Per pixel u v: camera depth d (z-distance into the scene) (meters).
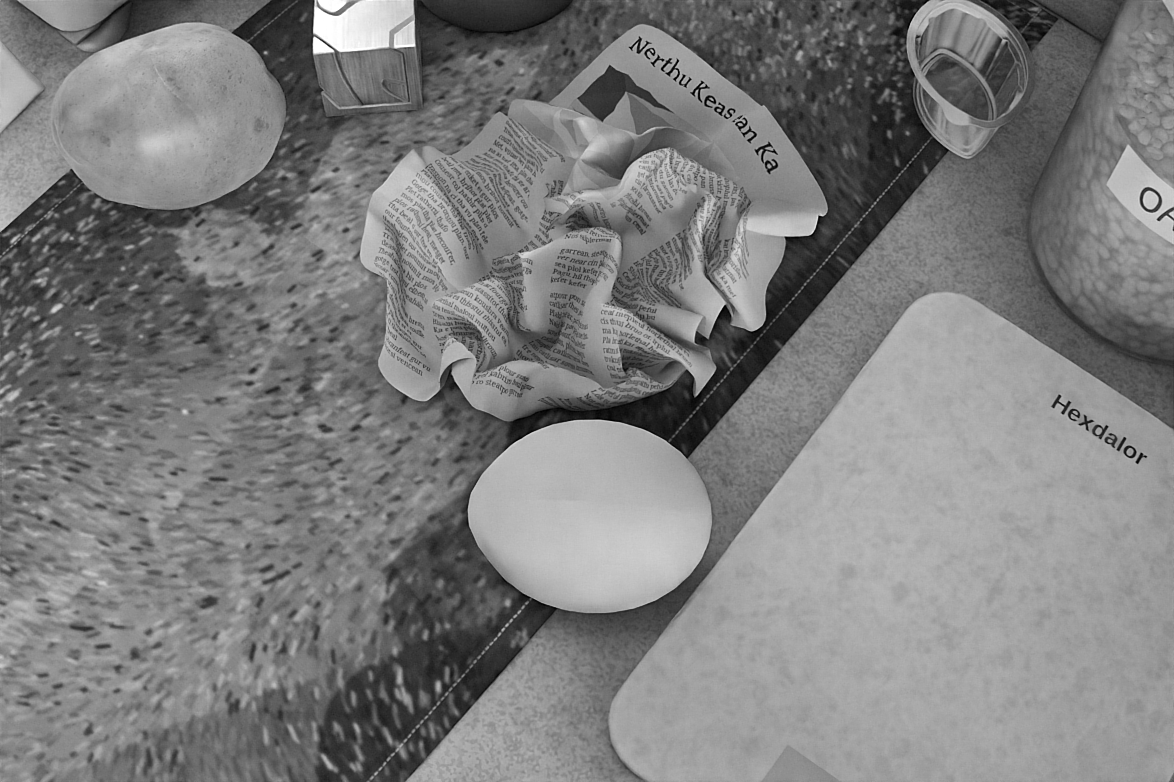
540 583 0.441
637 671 0.454
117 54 0.504
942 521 0.480
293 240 0.545
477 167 0.545
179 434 0.505
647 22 0.601
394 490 0.498
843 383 0.524
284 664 0.468
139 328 0.525
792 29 0.602
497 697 0.466
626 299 0.534
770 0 0.609
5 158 0.561
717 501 0.501
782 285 0.542
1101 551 0.477
